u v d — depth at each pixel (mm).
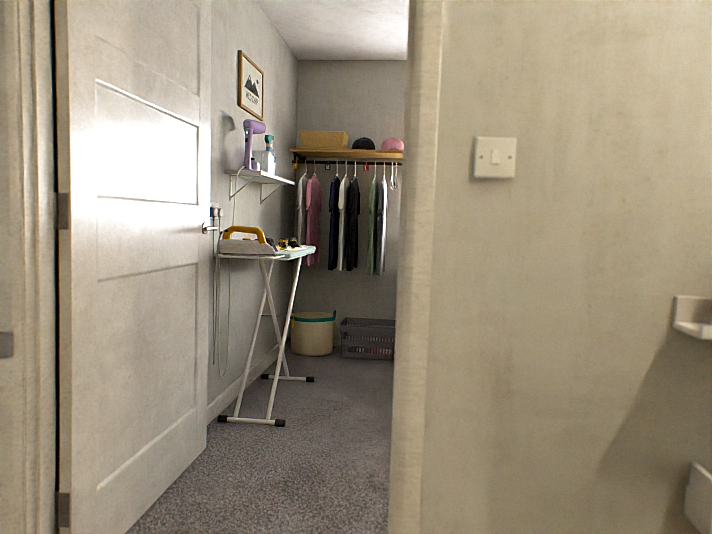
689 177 1102
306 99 4269
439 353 1185
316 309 4386
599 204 1125
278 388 3235
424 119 1137
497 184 1145
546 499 1183
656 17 1087
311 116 4274
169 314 1961
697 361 1127
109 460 1617
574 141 1121
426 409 1197
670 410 1140
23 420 1305
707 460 1139
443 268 1170
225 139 2746
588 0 1098
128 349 1692
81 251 1422
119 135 1592
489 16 1122
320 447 2418
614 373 1147
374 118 4221
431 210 1149
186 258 2064
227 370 2921
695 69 1086
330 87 4241
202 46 2135
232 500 1947
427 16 1121
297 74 4244
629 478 1160
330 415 2817
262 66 3323
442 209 1161
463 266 1165
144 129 1733
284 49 3824
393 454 1247
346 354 3991
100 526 1573
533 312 1156
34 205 1299
